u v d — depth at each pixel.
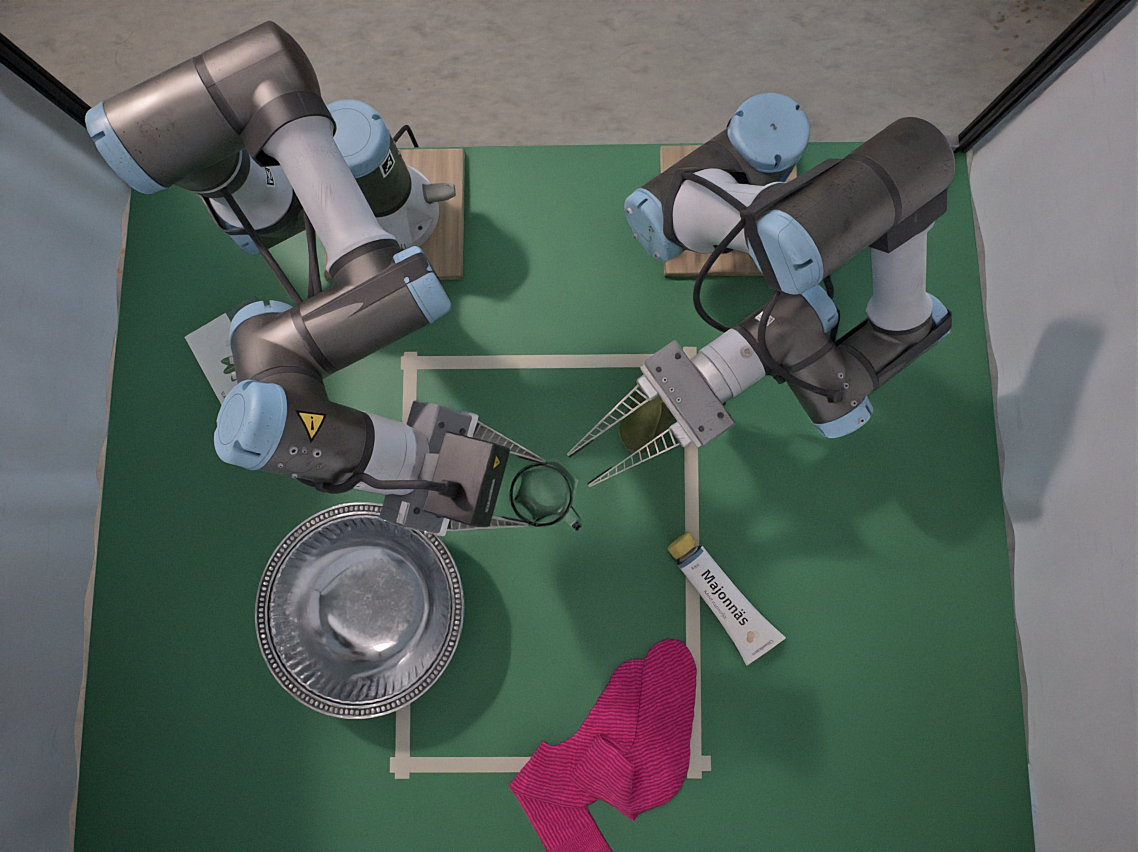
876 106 1.969
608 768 0.827
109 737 0.861
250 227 0.600
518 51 2.006
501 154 0.976
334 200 0.532
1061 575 0.793
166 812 0.847
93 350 0.902
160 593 0.888
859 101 1.972
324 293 0.534
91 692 0.870
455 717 0.861
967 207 0.958
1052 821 0.812
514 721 0.860
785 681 0.864
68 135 0.859
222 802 0.848
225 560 0.894
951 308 0.936
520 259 0.952
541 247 0.954
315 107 0.536
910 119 0.558
